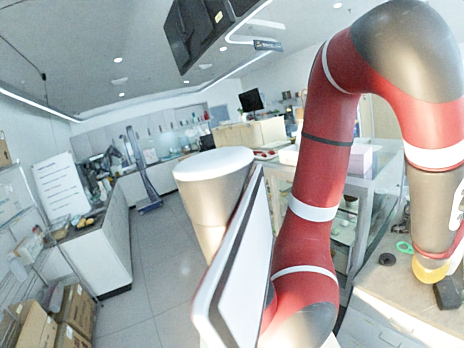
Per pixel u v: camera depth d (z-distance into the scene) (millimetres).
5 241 903
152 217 3612
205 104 5423
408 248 557
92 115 4031
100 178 4072
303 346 180
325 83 252
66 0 718
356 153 567
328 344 356
